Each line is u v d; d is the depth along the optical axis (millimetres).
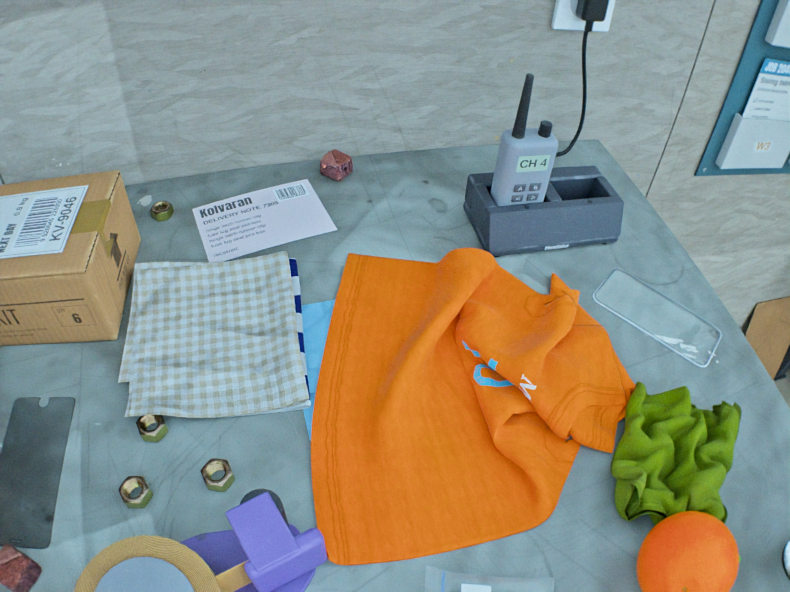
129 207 594
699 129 849
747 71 763
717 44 726
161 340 533
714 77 772
